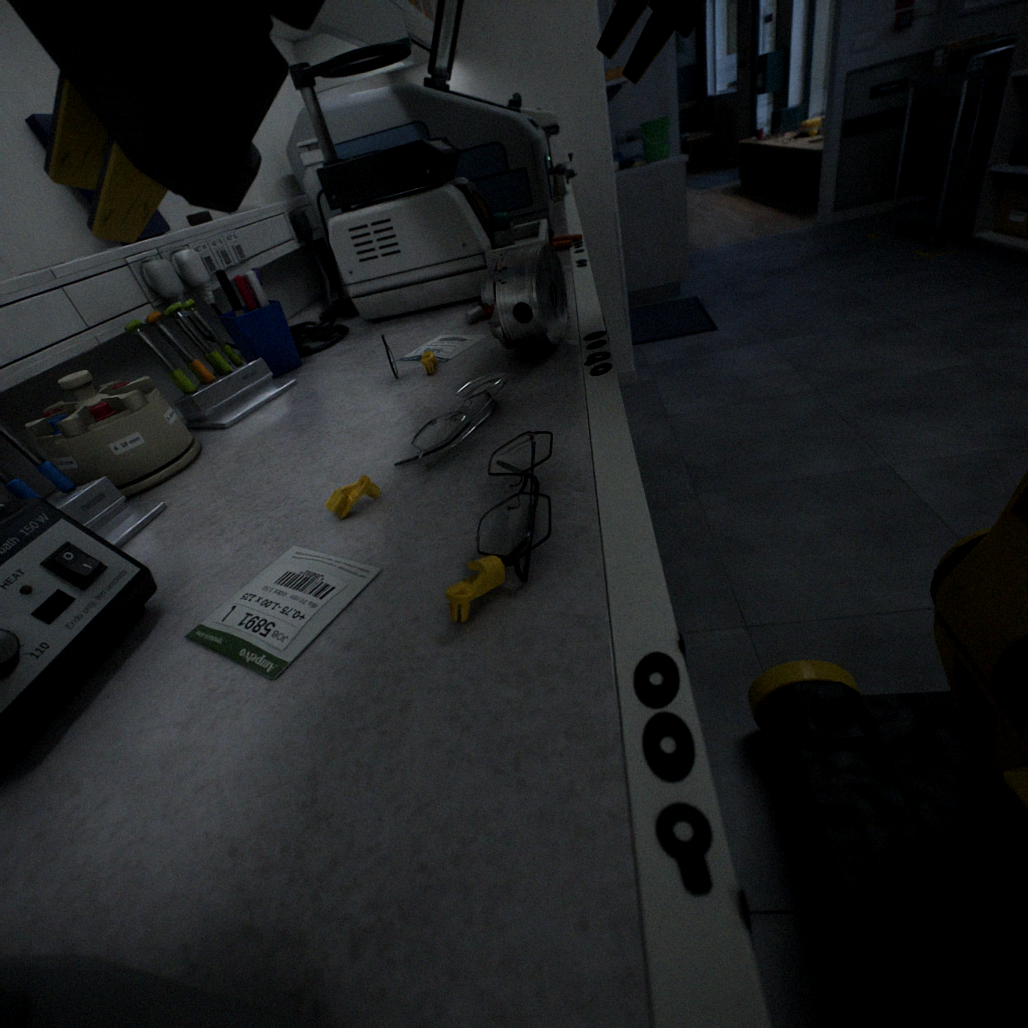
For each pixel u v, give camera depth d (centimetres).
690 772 19.2
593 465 37.6
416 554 33.6
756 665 125.9
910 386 208.5
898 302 275.0
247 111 24.1
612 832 18.2
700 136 836.4
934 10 353.0
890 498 160.9
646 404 245.5
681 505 180.5
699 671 128.0
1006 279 268.5
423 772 21.5
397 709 24.3
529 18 191.5
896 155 399.5
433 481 40.6
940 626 65.5
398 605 30.1
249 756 24.0
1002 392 191.8
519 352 60.1
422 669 25.9
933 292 275.4
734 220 513.7
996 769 71.9
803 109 578.6
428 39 164.9
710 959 15.0
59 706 29.5
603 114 205.9
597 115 206.2
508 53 197.4
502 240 85.2
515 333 56.0
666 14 56.5
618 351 258.3
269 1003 16.5
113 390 52.5
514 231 94.9
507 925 16.7
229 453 54.7
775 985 81.6
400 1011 15.6
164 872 20.6
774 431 204.2
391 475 42.9
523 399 49.3
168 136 22.1
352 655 27.7
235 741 24.9
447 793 20.6
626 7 54.4
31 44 63.3
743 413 220.0
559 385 50.1
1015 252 282.2
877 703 95.2
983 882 72.6
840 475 174.8
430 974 16.2
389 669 26.4
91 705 29.0
